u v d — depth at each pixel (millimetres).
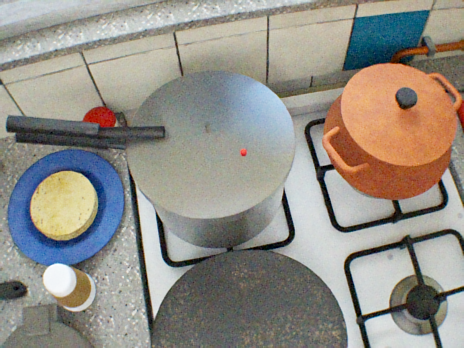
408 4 781
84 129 624
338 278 757
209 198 605
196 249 788
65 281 654
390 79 694
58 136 631
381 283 749
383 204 810
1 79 748
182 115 650
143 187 620
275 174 620
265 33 791
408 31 847
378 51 888
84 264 775
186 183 612
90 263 775
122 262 775
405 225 791
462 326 707
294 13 760
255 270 723
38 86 787
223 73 695
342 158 707
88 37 706
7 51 705
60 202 795
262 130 641
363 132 664
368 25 816
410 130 653
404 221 794
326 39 832
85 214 783
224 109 651
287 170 624
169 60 805
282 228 799
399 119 660
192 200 606
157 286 762
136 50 767
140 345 713
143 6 729
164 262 780
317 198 820
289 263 720
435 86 698
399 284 743
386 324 719
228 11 716
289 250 781
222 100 661
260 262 727
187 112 652
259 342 674
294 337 675
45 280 653
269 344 672
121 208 801
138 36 716
